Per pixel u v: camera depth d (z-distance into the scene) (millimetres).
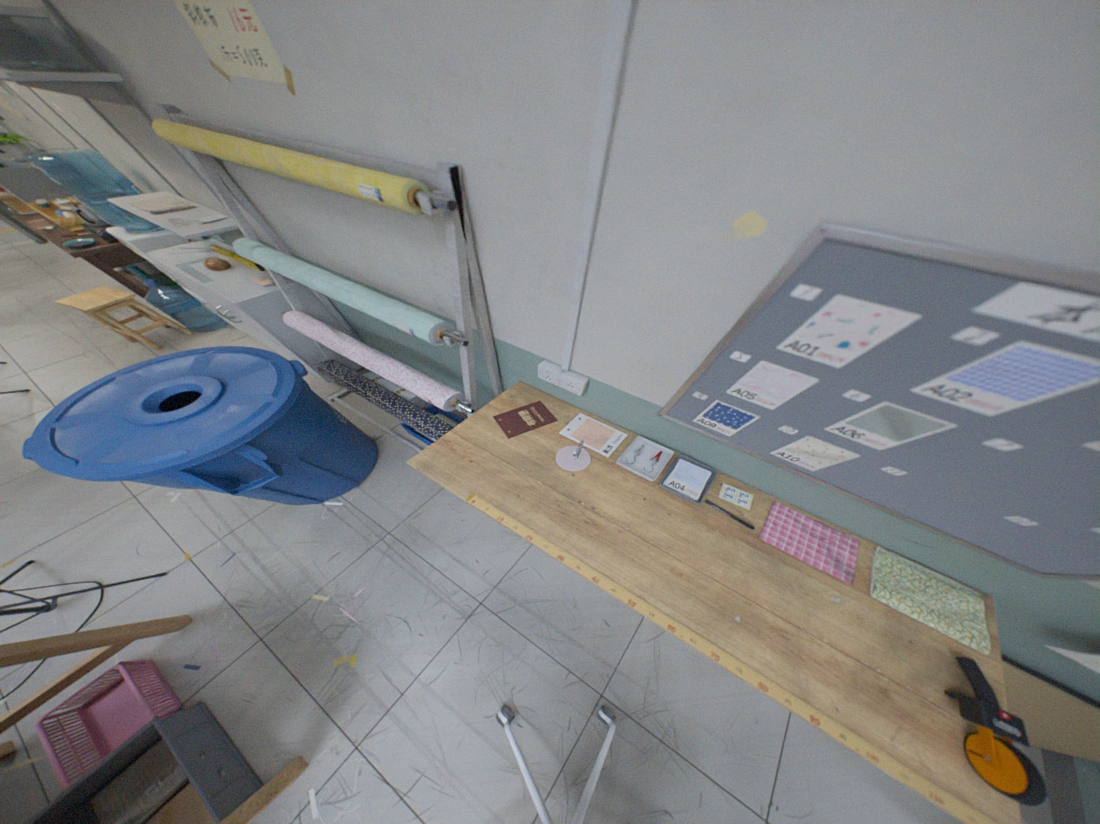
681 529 834
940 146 294
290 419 1084
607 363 826
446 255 820
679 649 1244
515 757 1033
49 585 1298
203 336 2430
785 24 286
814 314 457
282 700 1100
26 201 2297
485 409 1088
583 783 1002
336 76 570
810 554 800
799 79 306
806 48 290
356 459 1538
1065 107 250
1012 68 248
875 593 743
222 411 993
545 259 655
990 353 388
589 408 1080
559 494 886
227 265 1619
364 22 473
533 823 946
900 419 513
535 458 963
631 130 407
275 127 772
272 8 531
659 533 824
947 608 727
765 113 335
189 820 907
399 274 1032
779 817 973
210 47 674
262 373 1115
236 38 619
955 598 744
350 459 1491
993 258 322
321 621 1256
